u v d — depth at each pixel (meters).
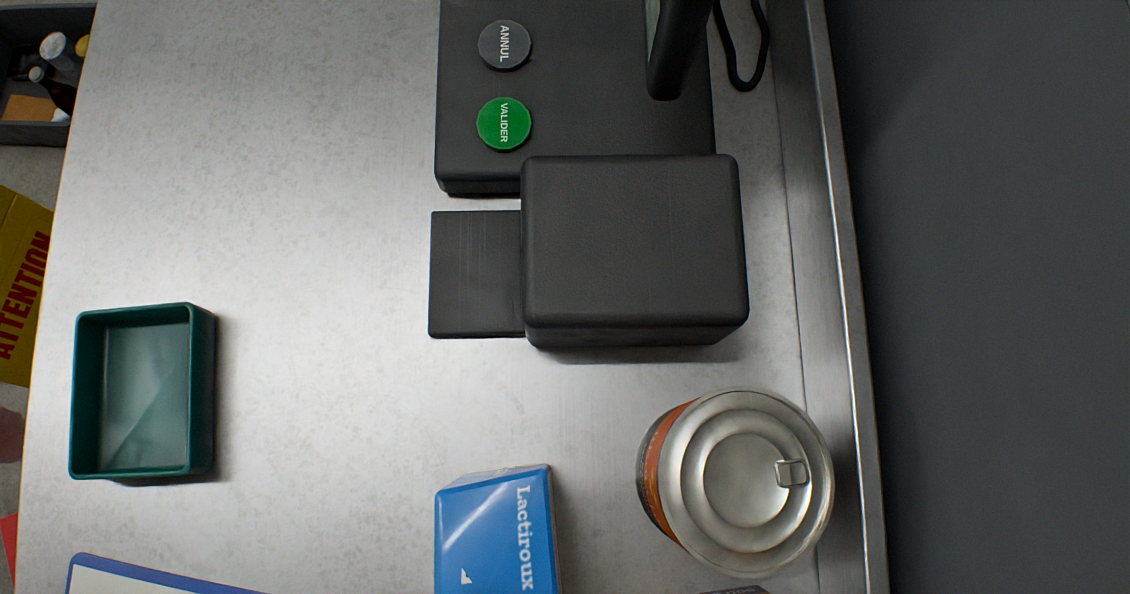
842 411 0.421
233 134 0.528
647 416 0.484
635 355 0.493
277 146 0.526
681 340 0.464
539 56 0.508
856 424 0.405
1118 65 0.229
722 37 0.549
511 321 0.485
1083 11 0.245
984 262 0.324
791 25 0.498
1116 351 0.237
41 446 0.471
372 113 0.534
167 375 0.481
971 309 0.336
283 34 0.549
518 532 0.316
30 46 1.513
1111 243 0.239
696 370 0.491
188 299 0.498
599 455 0.477
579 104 0.499
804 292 0.486
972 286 0.335
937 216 0.368
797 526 0.358
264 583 0.454
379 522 0.465
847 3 0.474
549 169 0.428
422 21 0.553
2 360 0.953
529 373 0.489
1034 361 0.287
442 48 0.509
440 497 0.324
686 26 0.348
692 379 0.490
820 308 0.456
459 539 0.318
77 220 0.511
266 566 0.456
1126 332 0.231
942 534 0.361
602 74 0.505
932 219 0.373
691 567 0.461
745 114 0.538
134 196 0.516
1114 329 0.238
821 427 0.456
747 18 0.558
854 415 0.407
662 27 0.359
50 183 1.470
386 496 0.469
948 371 0.359
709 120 0.499
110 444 0.469
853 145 0.476
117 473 0.435
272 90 0.537
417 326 0.496
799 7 0.480
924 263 0.383
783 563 0.352
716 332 0.435
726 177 0.429
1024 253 0.293
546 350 0.493
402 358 0.490
